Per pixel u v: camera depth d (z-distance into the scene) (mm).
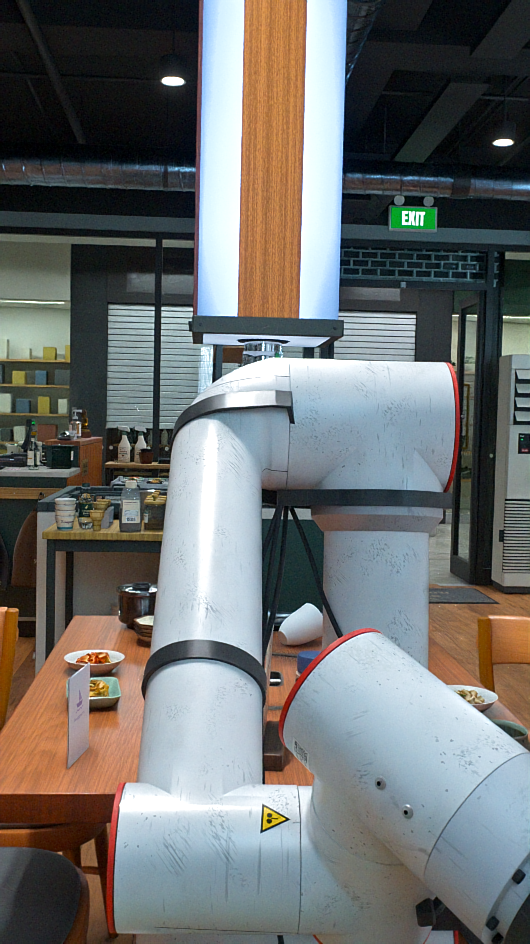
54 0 4457
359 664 475
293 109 1611
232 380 804
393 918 508
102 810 1238
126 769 1323
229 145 1615
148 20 4491
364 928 514
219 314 1629
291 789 541
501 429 7078
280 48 1604
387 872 482
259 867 504
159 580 680
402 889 493
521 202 7171
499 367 7155
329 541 815
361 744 452
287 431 782
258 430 783
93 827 1903
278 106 1609
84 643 2052
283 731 489
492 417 7415
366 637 493
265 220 1618
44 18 4459
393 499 777
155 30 4497
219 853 506
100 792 1240
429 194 5865
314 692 474
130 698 1658
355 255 7380
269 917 507
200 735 558
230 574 658
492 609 6393
